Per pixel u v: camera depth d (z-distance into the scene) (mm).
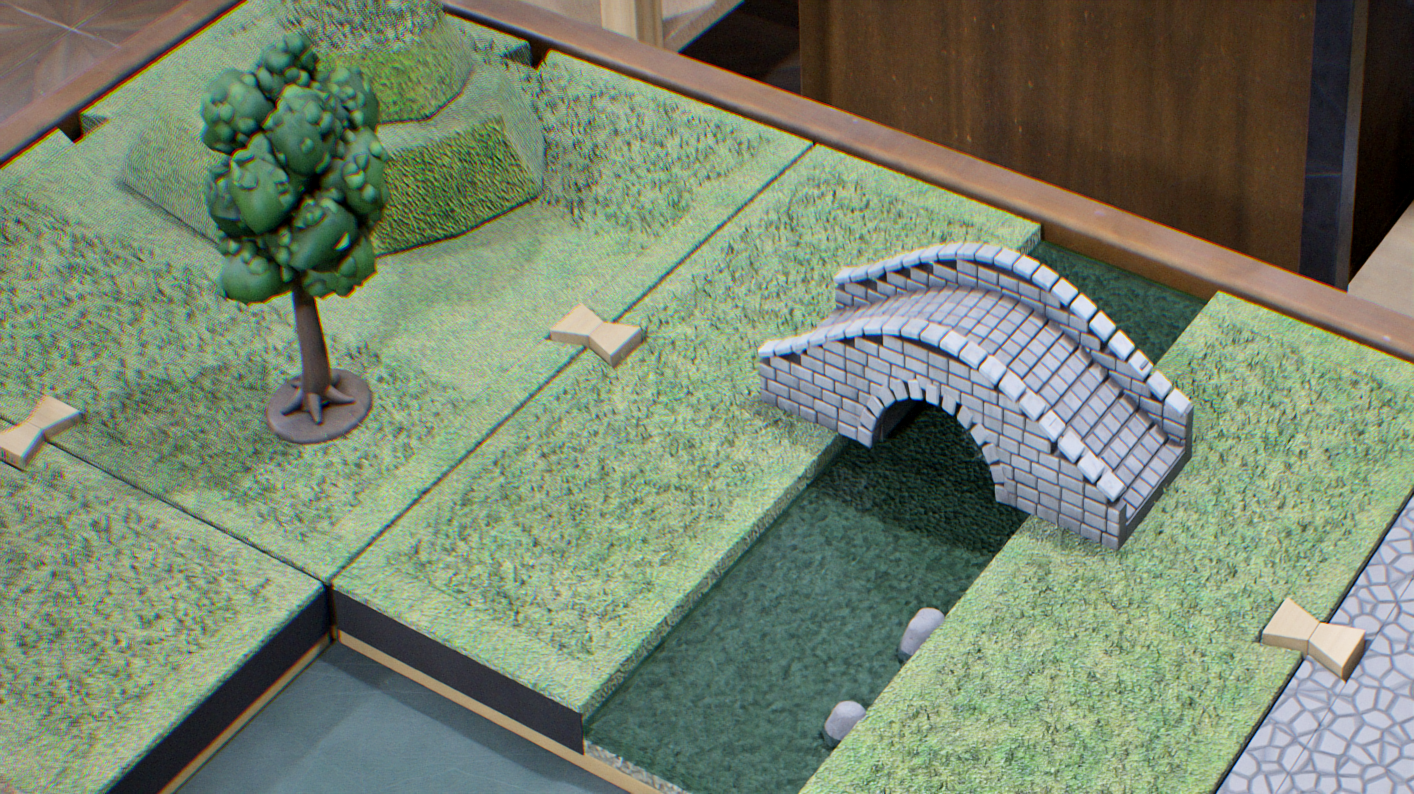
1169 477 890
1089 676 821
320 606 852
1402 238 2359
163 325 960
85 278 984
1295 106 2347
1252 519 880
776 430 913
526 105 1044
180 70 1039
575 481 891
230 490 885
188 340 953
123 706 806
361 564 858
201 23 1134
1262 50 2341
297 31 1004
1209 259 992
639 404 924
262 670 834
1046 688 816
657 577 854
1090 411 887
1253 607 846
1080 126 2485
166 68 1105
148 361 940
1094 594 850
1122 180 2485
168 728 800
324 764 821
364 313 965
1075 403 886
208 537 868
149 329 958
